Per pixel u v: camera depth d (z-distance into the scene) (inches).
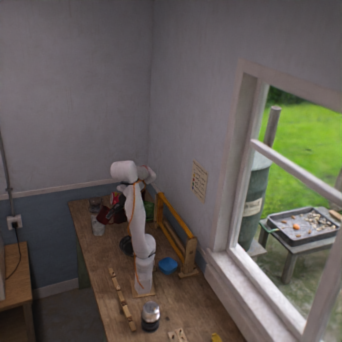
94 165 99.52
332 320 115.10
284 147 235.19
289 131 261.23
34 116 86.64
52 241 105.77
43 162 93.03
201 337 65.90
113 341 63.98
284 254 140.76
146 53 90.62
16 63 79.83
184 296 73.82
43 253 106.47
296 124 274.61
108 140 97.64
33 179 94.14
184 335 65.35
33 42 79.25
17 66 80.18
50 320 107.07
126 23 85.29
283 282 126.55
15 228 95.79
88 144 95.77
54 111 87.99
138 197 63.69
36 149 90.66
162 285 75.97
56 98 86.73
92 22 82.17
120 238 88.50
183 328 67.23
